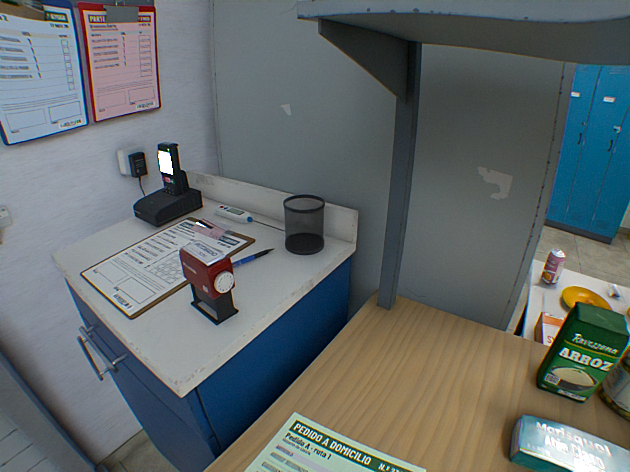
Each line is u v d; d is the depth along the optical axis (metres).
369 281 0.823
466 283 0.674
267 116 0.803
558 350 0.426
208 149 1.170
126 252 0.672
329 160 0.754
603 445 0.340
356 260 0.821
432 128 0.595
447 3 0.205
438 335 0.607
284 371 0.637
